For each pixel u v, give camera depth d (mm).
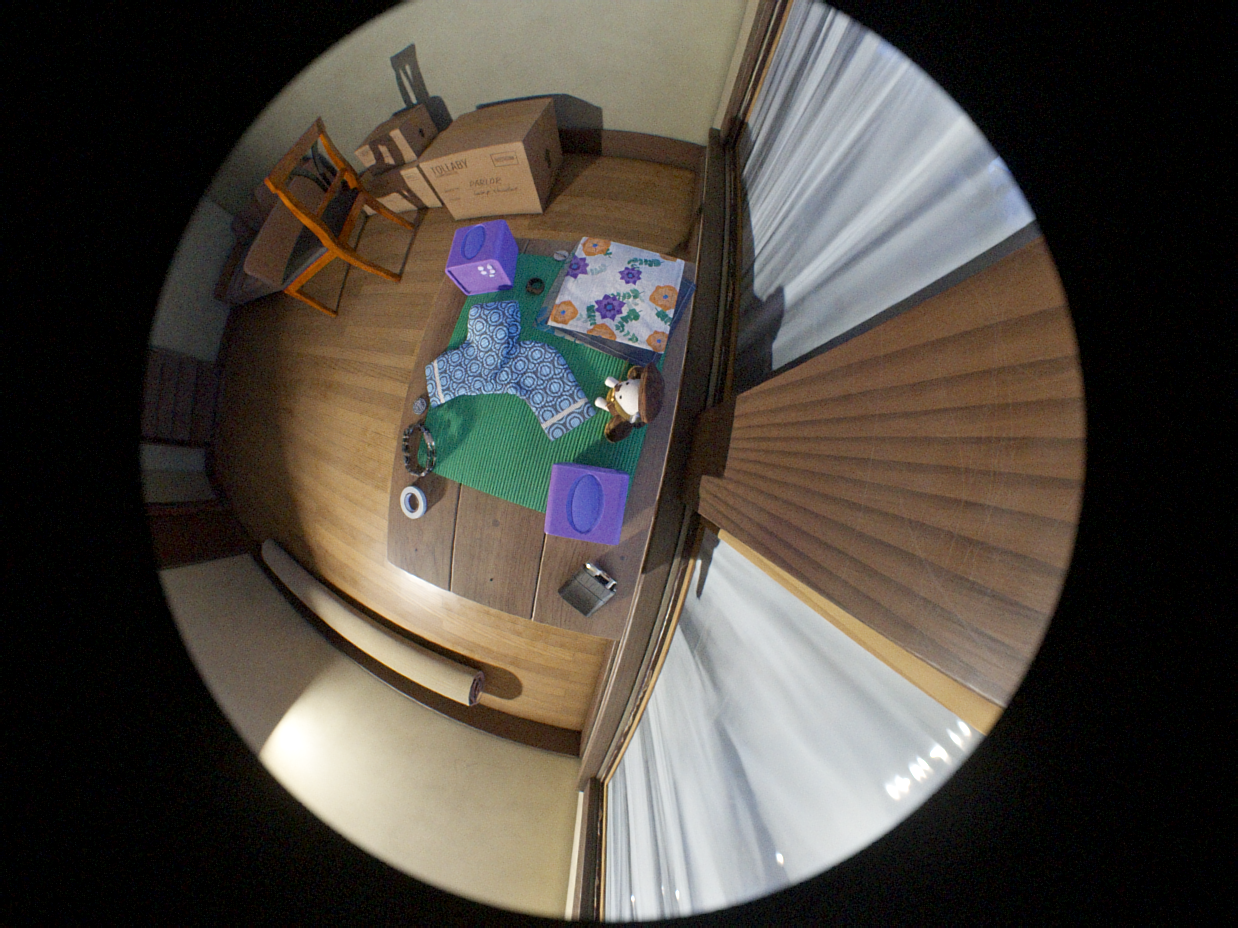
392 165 734
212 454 979
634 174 1070
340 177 492
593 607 350
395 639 867
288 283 624
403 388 1018
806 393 177
